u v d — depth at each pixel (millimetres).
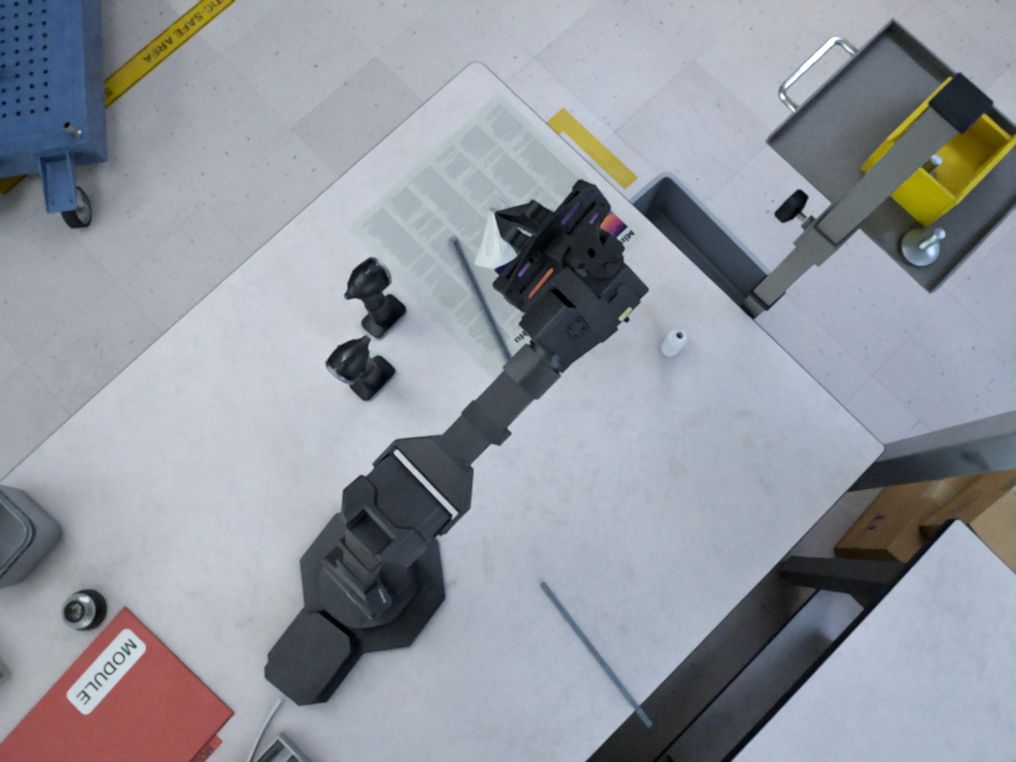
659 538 1233
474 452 828
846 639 1205
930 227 979
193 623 1216
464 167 1337
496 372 1278
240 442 1262
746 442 1257
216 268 2161
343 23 2283
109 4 2301
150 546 1236
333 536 1227
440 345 1287
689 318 1291
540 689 1196
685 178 2195
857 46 2260
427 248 1314
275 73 2258
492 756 1180
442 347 1286
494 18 2282
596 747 1181
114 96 2250
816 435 1258
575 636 1209
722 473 1249
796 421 1262
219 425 1267
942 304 2130
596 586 1221
